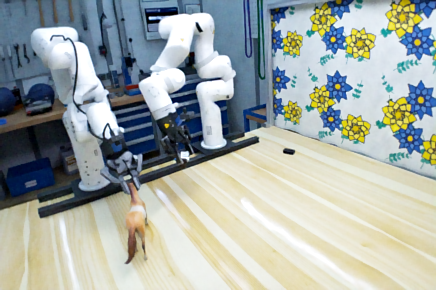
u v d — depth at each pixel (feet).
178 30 3.284
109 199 3.409
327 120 4.299
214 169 3.903
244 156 4.215
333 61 3.973
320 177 3.456
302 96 4.628
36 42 2.819
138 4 9.551
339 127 4.168
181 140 3.065
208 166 4.007
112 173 3.815
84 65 2.941
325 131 4.376
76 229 2.874
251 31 8.615
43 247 2.582
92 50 9.022
